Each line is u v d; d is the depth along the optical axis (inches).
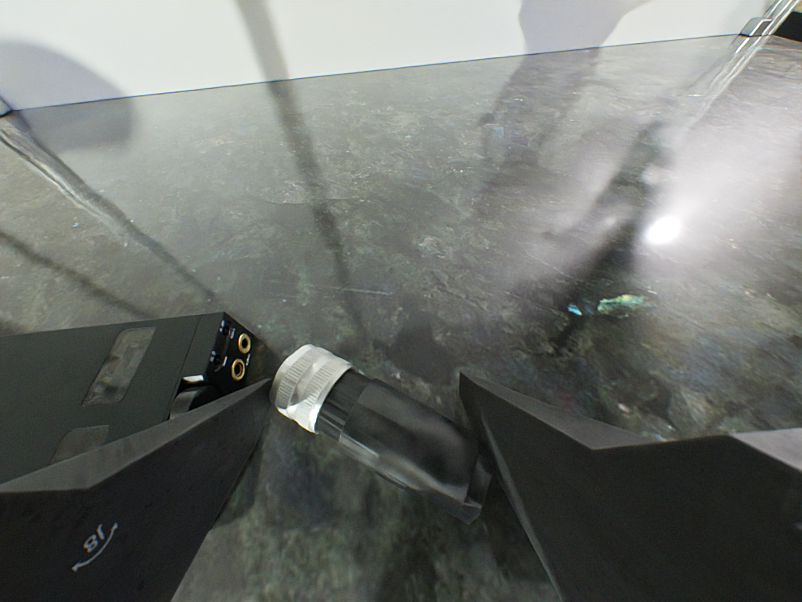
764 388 4.18
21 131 10.96
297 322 5.19
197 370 3.63
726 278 5.41
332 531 3.39
